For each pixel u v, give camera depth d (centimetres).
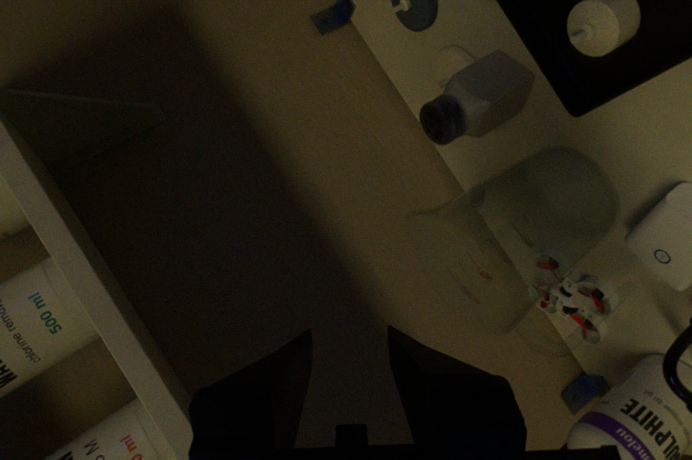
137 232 56.0
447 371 19.2
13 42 56.9
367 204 63.3
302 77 64.8
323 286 59.8
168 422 34.6
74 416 50.9
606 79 41.5
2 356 38.0
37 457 49.4
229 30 63.6
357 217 62.7
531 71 47.5
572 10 37.6
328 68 65.9
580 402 64.0
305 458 16.5
